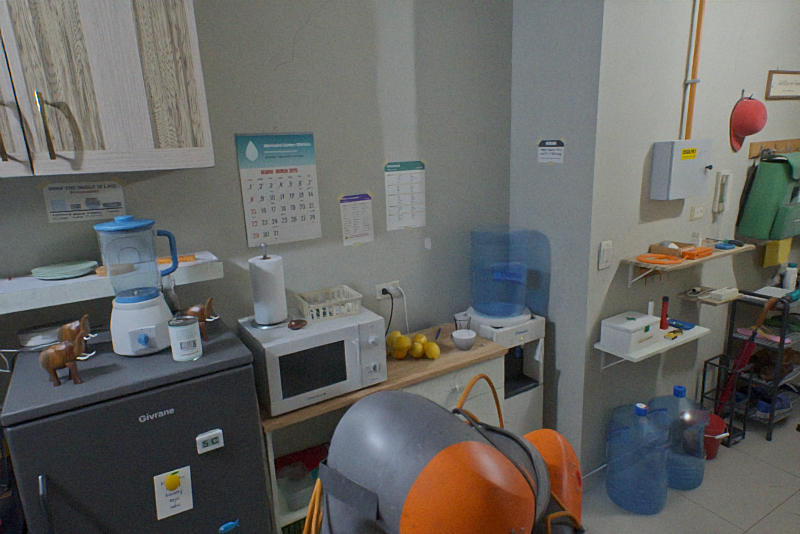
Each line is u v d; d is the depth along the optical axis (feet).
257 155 6.235
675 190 7.655
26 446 3.806
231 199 6.179
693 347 9.412
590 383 7.966
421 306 8.009
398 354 6.828
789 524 7.624
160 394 4.228
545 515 2.519
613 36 6.790
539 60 7.594
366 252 7.304
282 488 6.393
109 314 5.723
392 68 6.987
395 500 1.575
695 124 8.138
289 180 6.502
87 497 4.088
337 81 6.609
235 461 4.687
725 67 8.263
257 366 5.684
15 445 3.769
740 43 8.349
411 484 1.558
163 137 4.740
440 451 1.589
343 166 6.870
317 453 6.938
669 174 7.567
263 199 6.372
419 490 1.542
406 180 7.432
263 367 5.460
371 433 1.711
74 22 4.257
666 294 8.624
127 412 4.121
